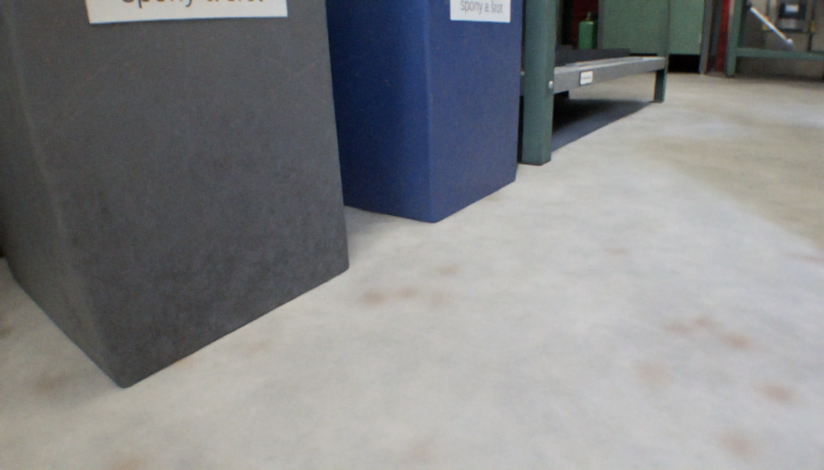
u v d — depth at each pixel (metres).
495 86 0.577
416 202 0.535
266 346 0.324
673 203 0.563
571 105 1.471
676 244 0.450
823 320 0.313
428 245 0.476
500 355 0.302
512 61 0.600
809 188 0.601
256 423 0.255
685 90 1.854
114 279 0.265
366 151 0.553
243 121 0.314
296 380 0.288
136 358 0.285
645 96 1.661
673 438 0.229
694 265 0.407
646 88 1.947
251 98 0.315
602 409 0.253
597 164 0.755
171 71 0.267
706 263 0.409
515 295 0.374
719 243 0.447
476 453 0.230
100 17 0.228
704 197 0.579
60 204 0.234
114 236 0.260
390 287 0.396
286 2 0.319
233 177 0.316
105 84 0.239
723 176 0.665
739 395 0.253
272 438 0.244
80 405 0.268
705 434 0.229
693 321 0.326
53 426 0.251
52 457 0.228
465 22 0.498
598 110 1.345
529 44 0.705
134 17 0.242
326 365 0.301
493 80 0.570
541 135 0.744
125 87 0.248
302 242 0.378
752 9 2.302
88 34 0.226
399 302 0.372
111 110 0.245
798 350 0.285
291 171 0.355
